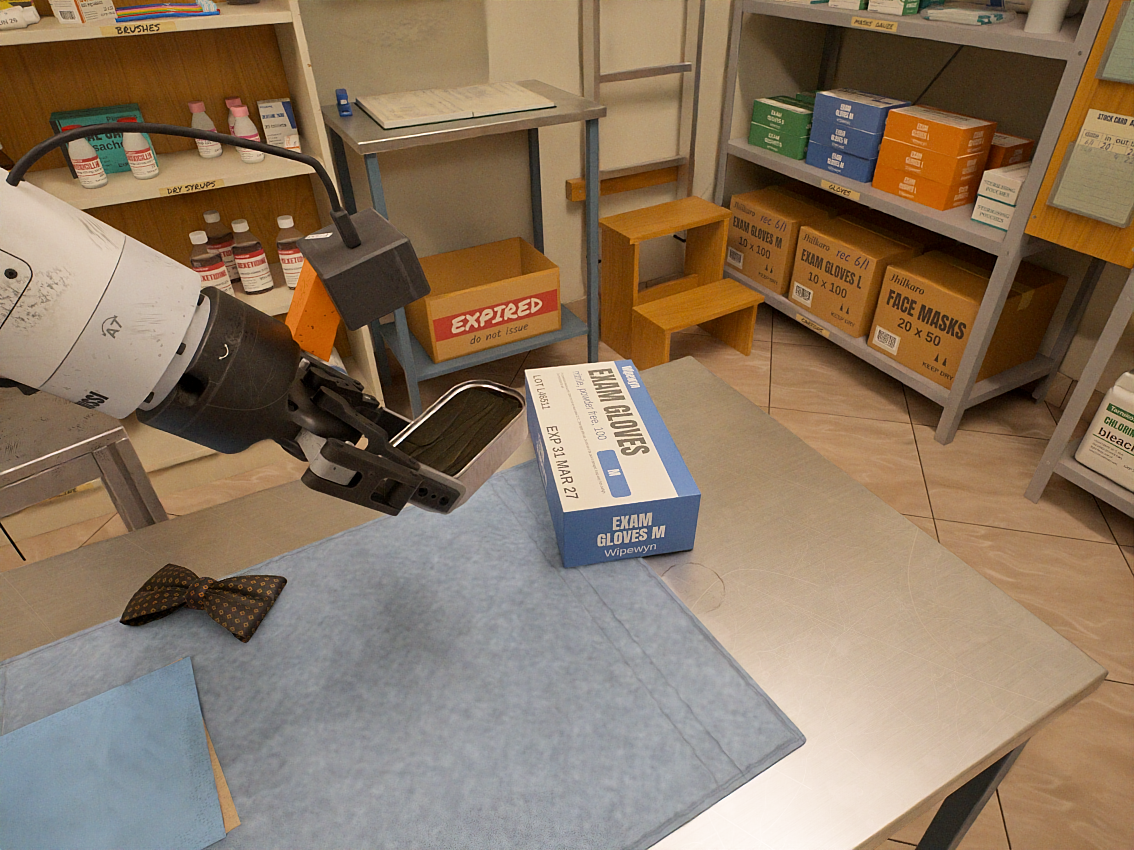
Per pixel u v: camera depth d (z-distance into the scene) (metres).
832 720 0.518
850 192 2.013
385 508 0.373
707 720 0.517
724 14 2.242
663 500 0.610
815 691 0.537
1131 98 1.359
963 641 0.571
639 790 0.478
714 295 2.278
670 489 0.619
